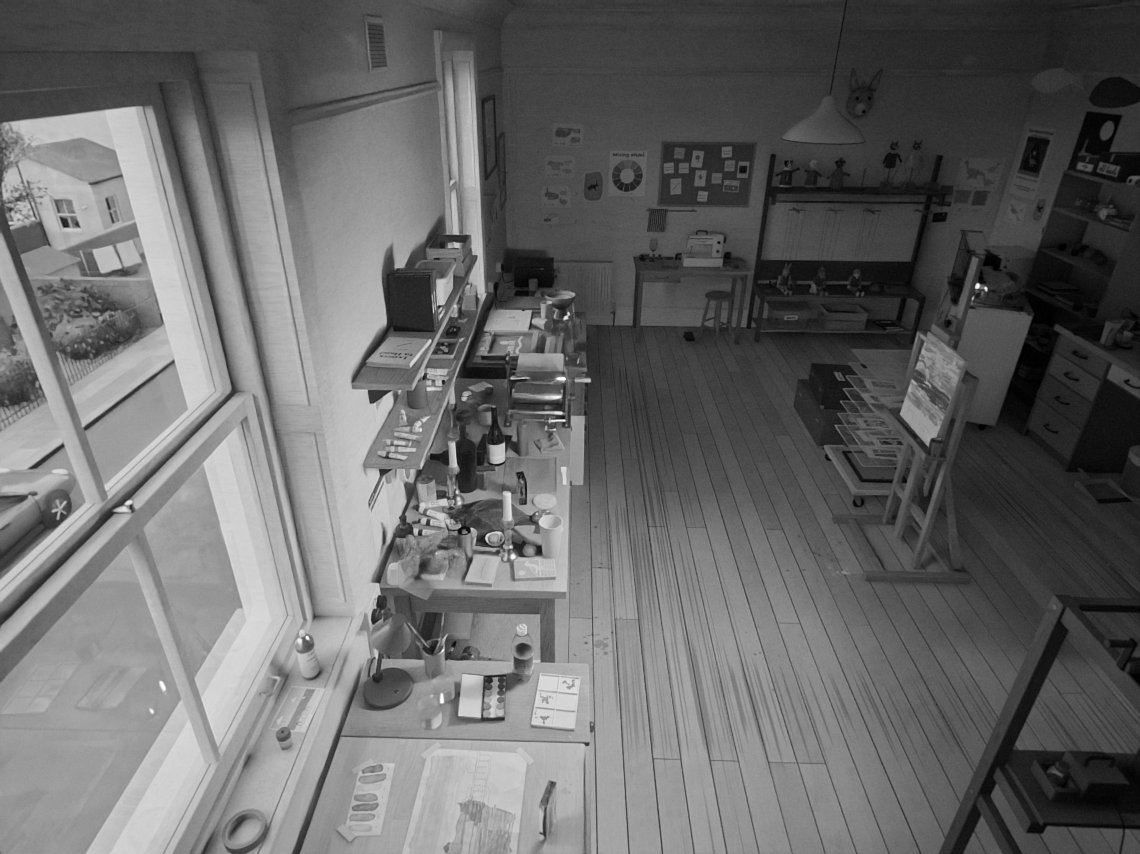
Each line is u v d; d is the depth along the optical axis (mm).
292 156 1679
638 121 6523
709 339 7106
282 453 1999
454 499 2936
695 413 5649
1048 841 2602
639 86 6384
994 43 6149
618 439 5263
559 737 2108
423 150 3208
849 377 5278
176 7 1190
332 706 2109
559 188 6826
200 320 1699
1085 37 5693
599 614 3626
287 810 1716
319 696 2006
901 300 7214
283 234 1701
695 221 6941
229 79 1542
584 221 6971
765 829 2632
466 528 2584
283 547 2062
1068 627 1765
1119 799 1959
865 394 4420
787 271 6841
